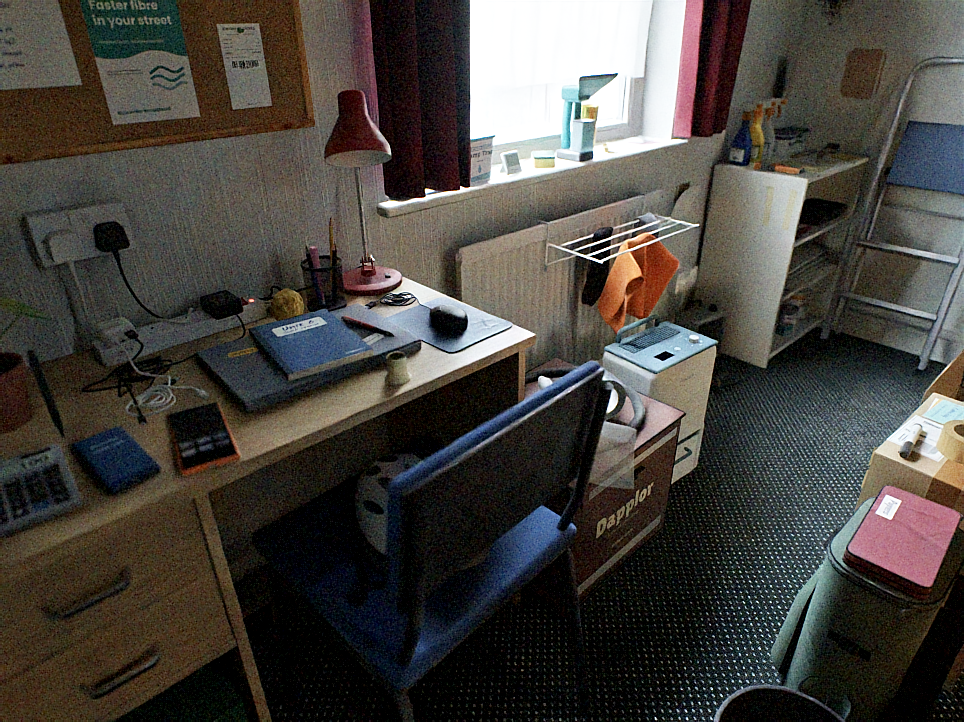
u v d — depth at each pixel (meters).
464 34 1.365
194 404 0.995
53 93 1.016
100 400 1.009
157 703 1.048
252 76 1.211
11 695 0.780
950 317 2.562
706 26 1.985
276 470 1.577
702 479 1.975
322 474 1.683
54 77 1.009
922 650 1.100
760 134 2.447
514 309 1.845
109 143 1.086
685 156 2.342
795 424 2.235
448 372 1.078
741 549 1.714
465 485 0.785
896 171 2.460
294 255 1.410
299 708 1.331
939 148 2.358
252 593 1.529
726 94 2.117
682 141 2.215
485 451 0.783
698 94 2.077
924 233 2.532
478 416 1.400
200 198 1.233
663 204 2.352
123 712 0.898
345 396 1.012
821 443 2.134
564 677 1.387
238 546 1.565
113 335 1.084
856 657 1.142
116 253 1.113
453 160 1.448
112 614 0.834
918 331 2.654
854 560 1.093
